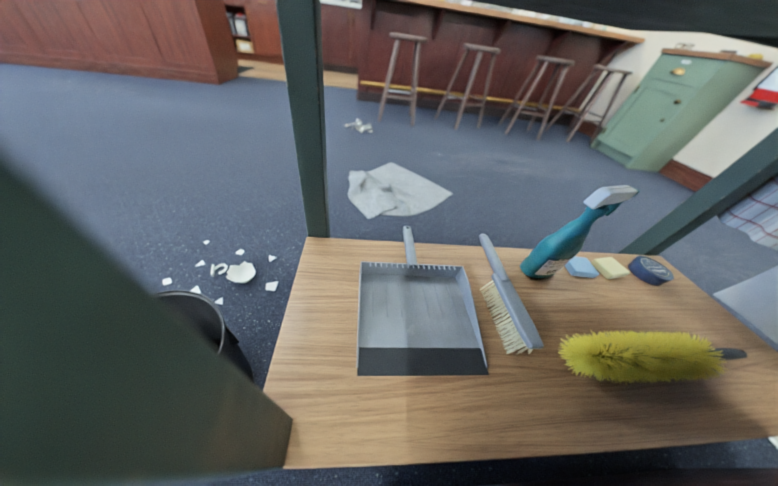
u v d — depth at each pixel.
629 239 1.161
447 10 2.121
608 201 0.432
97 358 0.065
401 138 1.867
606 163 1.999
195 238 0.844
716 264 1.087
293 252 0.849
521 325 0.418
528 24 2.204
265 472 0.433
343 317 0.452
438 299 0.503
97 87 1.994
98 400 0.066
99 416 0.066
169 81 2.377
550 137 2.406
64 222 0.056
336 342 0.415
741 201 0.590
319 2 0.330
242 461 0.167
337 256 0.567
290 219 0.983
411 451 0.317
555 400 0.384
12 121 1.358
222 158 1.303
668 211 1.448
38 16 2.041
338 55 3.700
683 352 0.393
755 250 1.222
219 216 0.946
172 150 1.308
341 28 3.468
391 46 2.303
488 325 0.474
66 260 0.057
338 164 1.407
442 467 0.466
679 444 0.354
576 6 0.258
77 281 0.059
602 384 0.411
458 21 2.177
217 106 1.953
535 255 0.553
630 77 2.253
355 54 3.699
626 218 1.318
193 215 0.933
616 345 0.373
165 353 0.090
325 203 0.541
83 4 2.004
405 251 0.550
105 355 0.067
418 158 1.609
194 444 0.111
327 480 0.434
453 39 2.277
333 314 0.454
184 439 0.104
